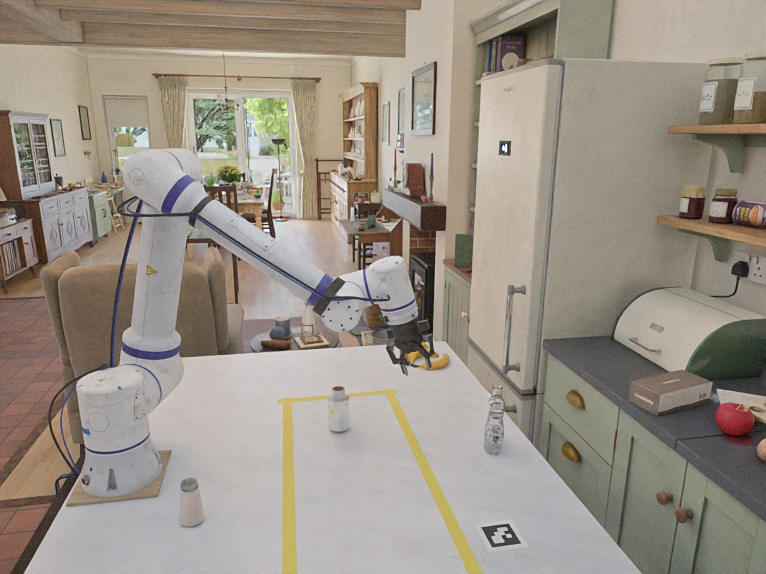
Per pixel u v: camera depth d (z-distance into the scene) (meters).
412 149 4.582
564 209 1.917
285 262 1.360
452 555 1.252
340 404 1.736
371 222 5.426
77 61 9.391
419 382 2.135
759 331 1.649
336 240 8.977
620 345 1.943
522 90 1.958
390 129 7.429
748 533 1.175
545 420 2.051
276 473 1.552
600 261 1.996
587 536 1.315
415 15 4.307
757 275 1.790
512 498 1.451
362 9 4.551
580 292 2.013
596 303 2.037
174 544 1.279
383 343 3.981
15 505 2.501
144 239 1.495
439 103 3.791
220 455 1.637
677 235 2.028
